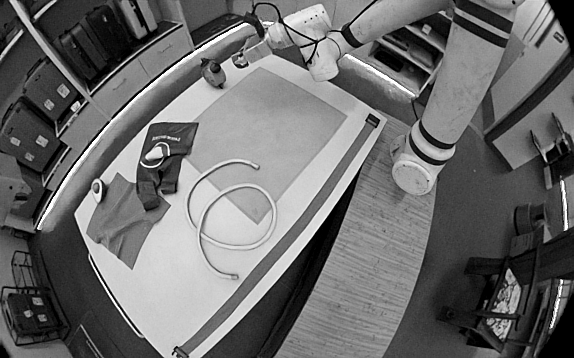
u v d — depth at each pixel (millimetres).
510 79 978
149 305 480
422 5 281
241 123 741
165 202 622
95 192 586
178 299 497
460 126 324
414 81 1444
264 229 589
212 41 1842
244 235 582
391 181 747
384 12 375
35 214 979
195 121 752
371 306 560
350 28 501
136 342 792
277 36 520
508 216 1025
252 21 491
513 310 388
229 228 590
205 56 1790
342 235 672
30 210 881
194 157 687
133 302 478
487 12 115
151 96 1593
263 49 555
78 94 1030
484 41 157
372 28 443
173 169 651
